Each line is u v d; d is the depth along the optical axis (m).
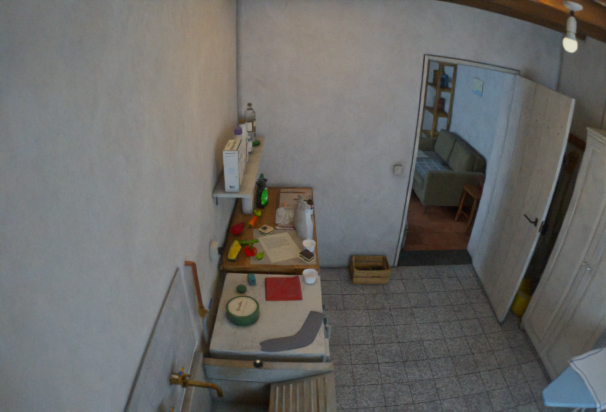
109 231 0.831
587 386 1.222
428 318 2.962
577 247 2.067
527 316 2.636
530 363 2.377
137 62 0.936
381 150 3.054
